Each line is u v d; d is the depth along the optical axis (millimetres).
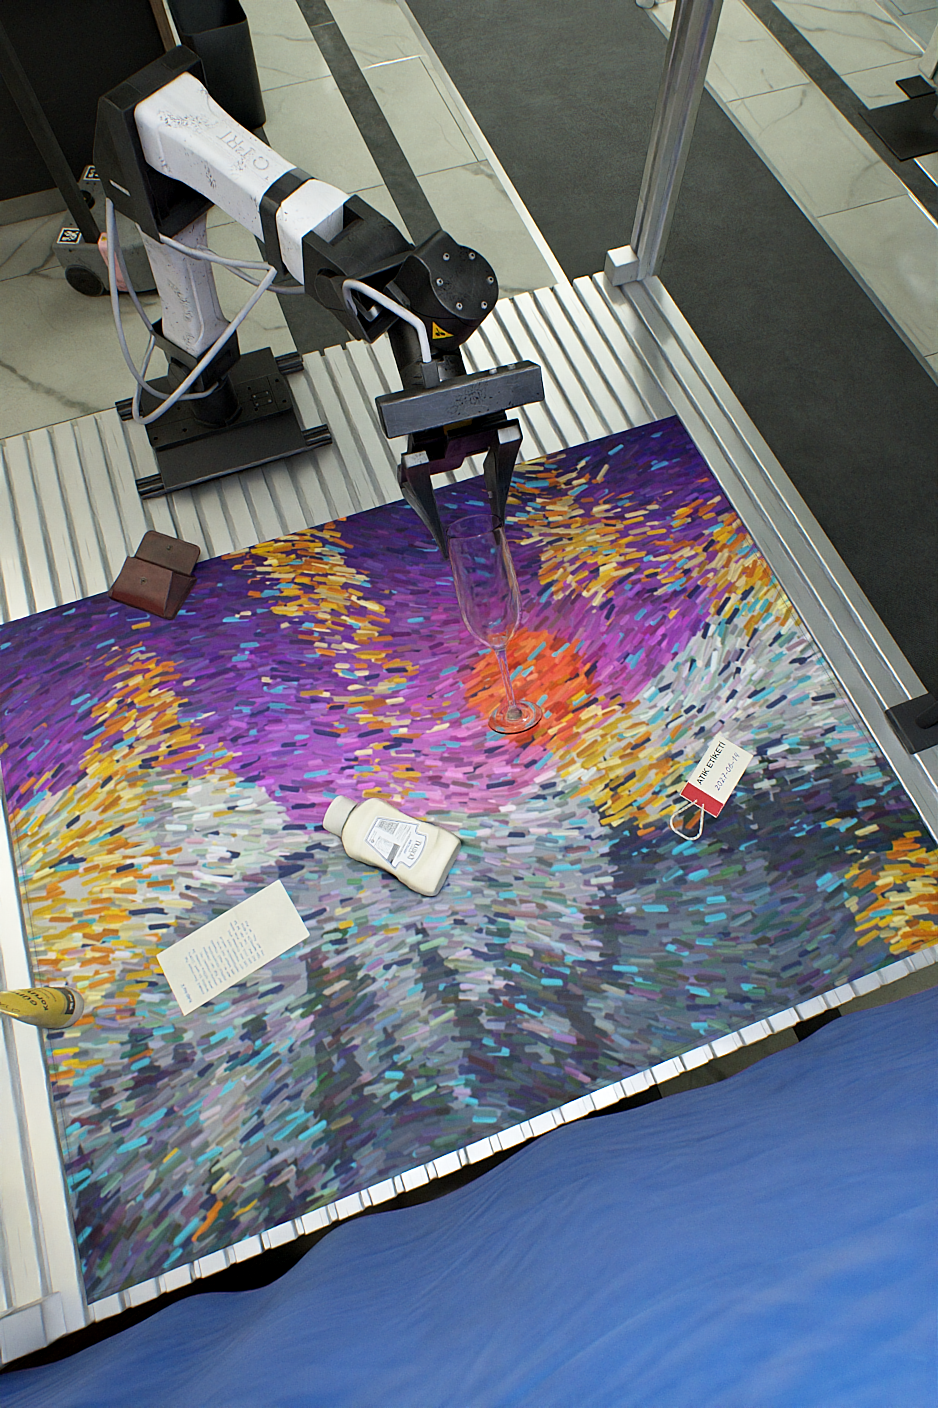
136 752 921
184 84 637
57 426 1107
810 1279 278
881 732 928
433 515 689
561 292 1202
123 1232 739
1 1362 672
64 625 985
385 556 1022
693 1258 329
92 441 1097
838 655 967
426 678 956
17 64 1717
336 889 860
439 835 834
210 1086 787
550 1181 574
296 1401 366
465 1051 798
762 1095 644
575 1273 372
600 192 2397
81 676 959
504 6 2774
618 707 941
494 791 902
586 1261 379
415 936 841
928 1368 205
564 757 917
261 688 952
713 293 2232
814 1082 611
